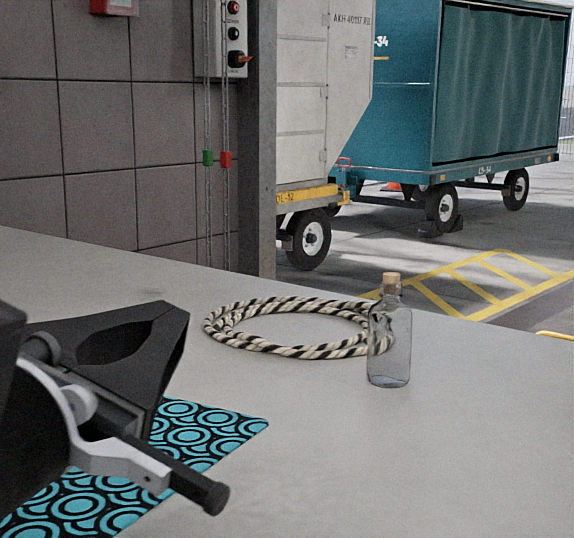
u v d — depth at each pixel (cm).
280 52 431.4
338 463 58.7
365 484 55.8
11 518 51.1
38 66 172.4
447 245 610.6
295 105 447.5
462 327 91.5
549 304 451.9
